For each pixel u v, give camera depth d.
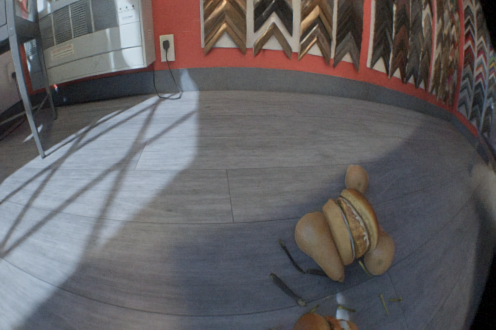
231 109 0.821
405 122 0.714
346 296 0.213
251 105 0.852
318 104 0.865
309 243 0.264
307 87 0.984
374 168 0.443
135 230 0.368
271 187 0.439
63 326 0.208
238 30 0.869
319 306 0.217
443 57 0.552
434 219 0.223
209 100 0.921
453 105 0.694
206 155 0.561
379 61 0.820
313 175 0.457
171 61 0.989
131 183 0.481
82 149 0.633
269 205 0.397
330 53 0.849
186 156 0.562
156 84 1.042
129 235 0.359
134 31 0.748
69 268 0.292
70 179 0.502
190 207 0.411
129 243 0.344
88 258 0.313
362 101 0.946
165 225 0.377
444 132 0.605
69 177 0.509
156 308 0.251
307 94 0.988
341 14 0.744
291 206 0.387
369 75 0.888
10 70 0.884
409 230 0.247
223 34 0.901
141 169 0.525
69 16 0.776
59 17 0.705
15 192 0.453
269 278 0.274
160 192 0.452
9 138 0.805
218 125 0.707
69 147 0.653
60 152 0.628
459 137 0.520
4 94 0.877
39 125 0.885
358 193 0.227
